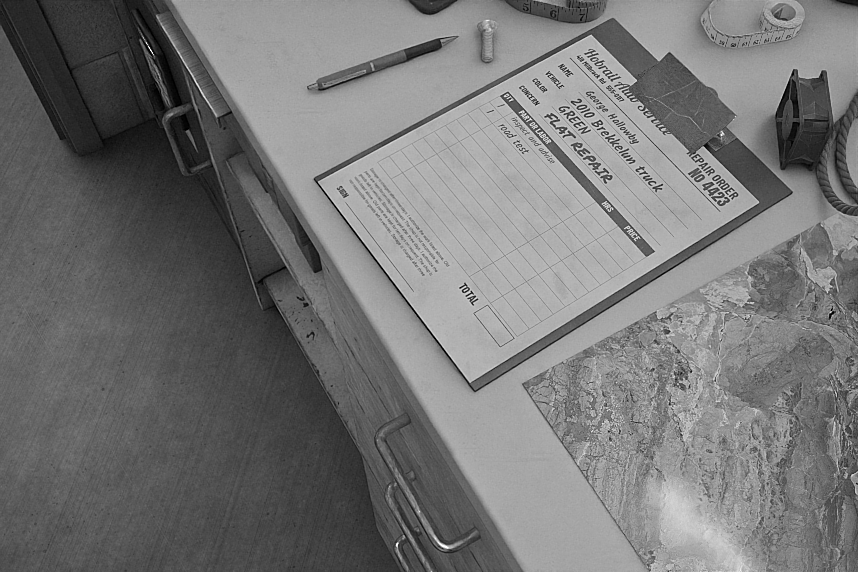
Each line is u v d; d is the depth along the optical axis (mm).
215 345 1836
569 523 728
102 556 1657
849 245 832
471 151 880
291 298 1764
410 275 822
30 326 1862
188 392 1793
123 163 2033
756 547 716
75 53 1862
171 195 1994
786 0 941
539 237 837
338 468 1721
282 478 1714
